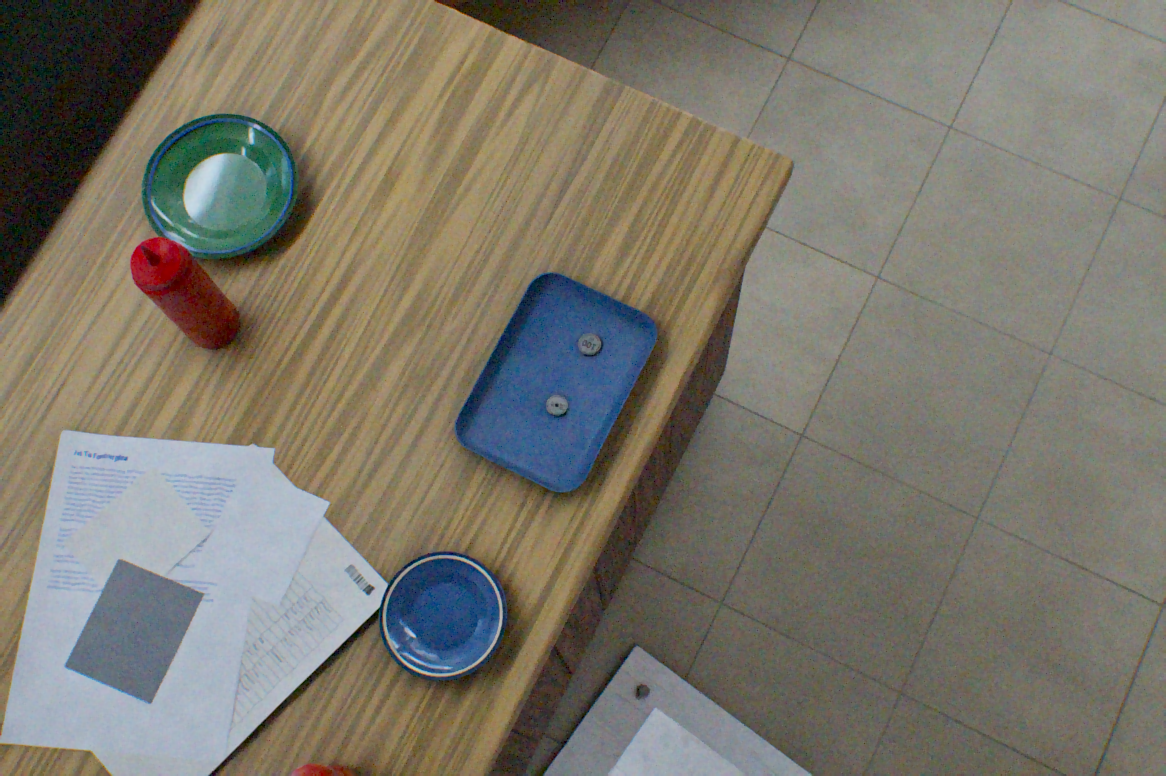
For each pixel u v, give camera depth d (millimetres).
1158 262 2376
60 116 277
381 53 1537
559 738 2206
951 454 2302
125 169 1511
